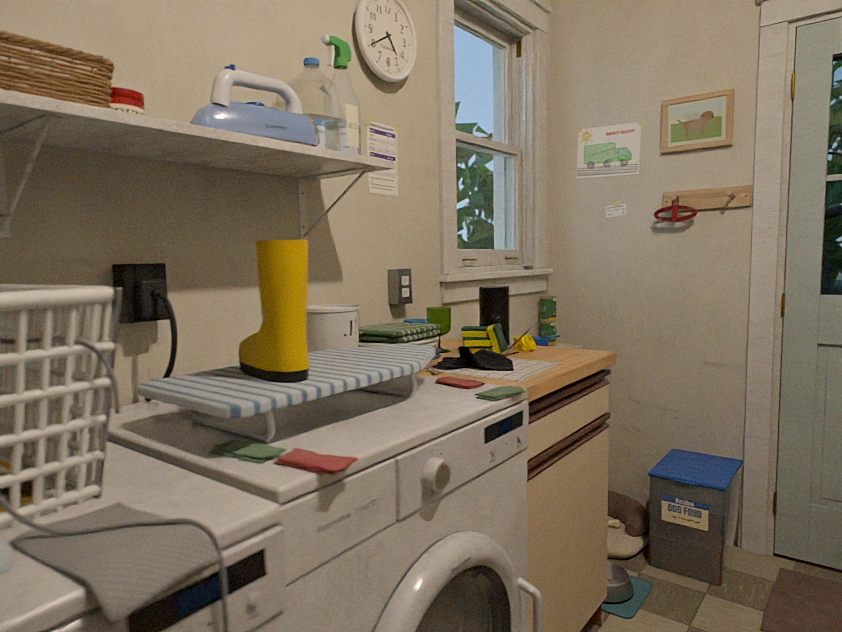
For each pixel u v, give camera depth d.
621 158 2.548
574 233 2.711
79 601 0.521
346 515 0.844
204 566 0.585
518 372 1.501
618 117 2.540
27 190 1.077
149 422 1.074
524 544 1.306
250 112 1.170
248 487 0.784
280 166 1.380
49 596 0.515
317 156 1.259
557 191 2.743
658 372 2.539
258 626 0.685
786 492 2.288
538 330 2.753
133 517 0.655
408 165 1.938
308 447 0.907
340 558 0.843
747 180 2.266
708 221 2.363
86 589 0.528
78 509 0.697
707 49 2.308
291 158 1.277
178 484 0.768
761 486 2.322
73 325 0.672
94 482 0.735
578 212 2.690
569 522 1.617
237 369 1.134
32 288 0.834
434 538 1.028
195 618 0.612
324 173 1.505
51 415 0.806
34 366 0.831
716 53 2.290
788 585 2.112
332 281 1.690
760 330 2.272
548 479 1.496
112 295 0.712
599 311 2.674
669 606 2.017
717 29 2.281
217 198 1.384
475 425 1.110
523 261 2.684
